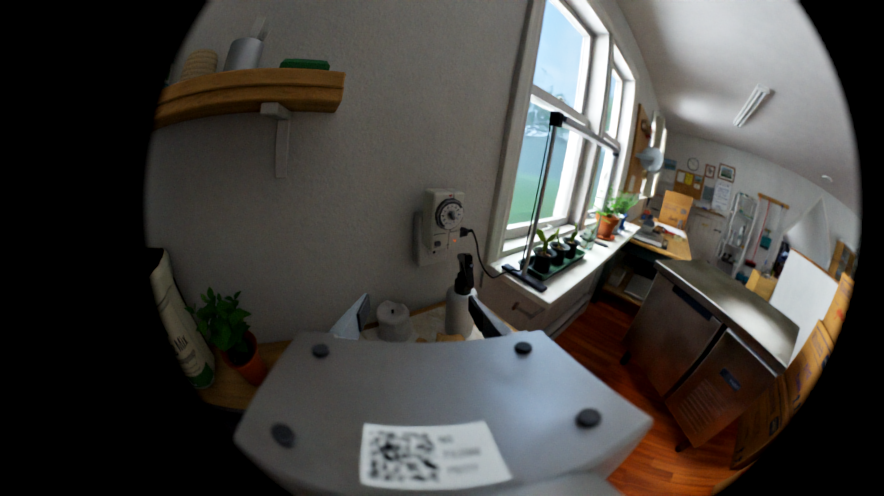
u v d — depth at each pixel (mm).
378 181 369
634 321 1086
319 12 173
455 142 465
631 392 891
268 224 226
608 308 1821
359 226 362
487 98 487
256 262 211
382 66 301
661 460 339
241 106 106
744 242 2300
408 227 442
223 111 97
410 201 430
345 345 50
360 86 288
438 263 527
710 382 435
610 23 812
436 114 412
